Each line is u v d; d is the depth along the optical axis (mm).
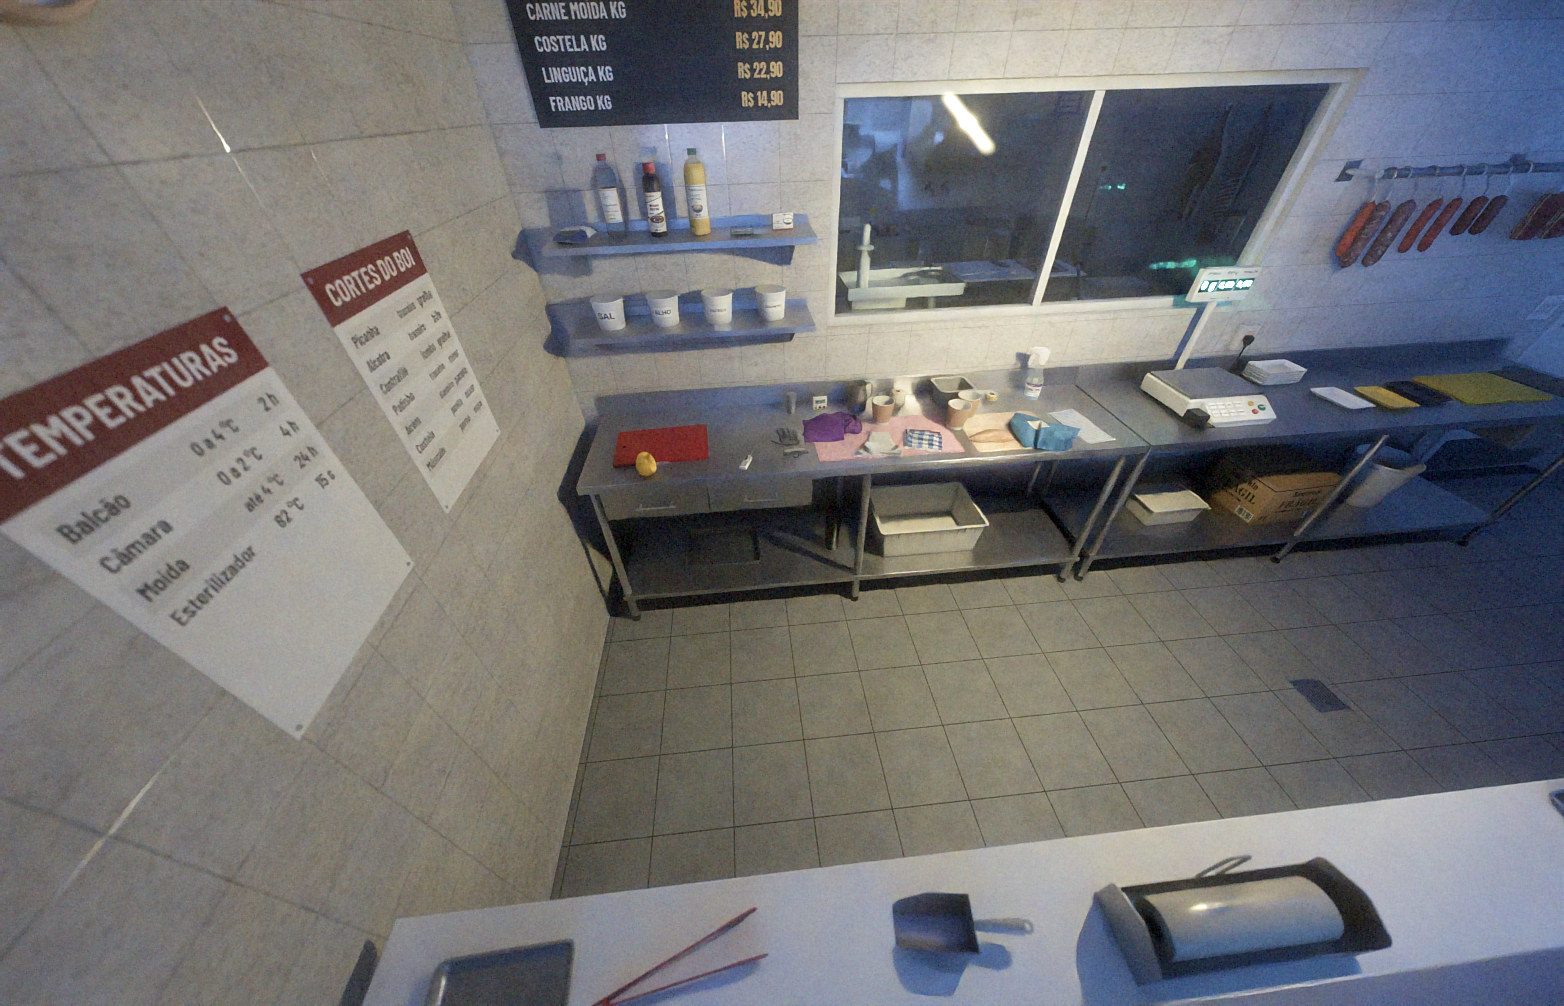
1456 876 948
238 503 767
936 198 5666
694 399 2418
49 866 539
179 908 652
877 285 2599
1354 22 1747
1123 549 2622
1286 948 872
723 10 1572
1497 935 881
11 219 550
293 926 801
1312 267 2303
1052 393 2491
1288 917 836
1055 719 2130
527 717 1632
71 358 590
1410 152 2030
